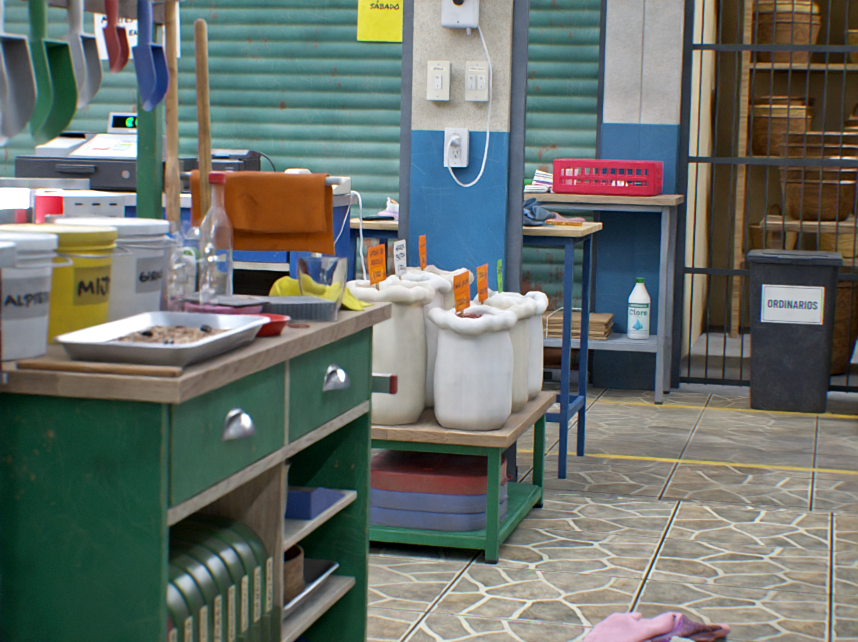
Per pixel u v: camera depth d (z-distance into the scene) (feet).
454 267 17.066
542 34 24.211
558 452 19.187
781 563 14.410
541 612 12.773
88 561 7.232
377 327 14.194
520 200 16.949
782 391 22.359
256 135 25.401
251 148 25.433
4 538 7.315
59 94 8.588
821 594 13.458
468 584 13.514
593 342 22.872
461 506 14.293
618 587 13.527
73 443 7.191
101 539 7.206
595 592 13.364
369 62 24.862
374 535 14.375
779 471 18.385
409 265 17.175
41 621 7.314
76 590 7.259
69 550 7.247
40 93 8.302
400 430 14.134
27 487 7.264
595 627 12.362
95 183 16.057
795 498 17.025
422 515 14.359
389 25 24.720
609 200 22.538
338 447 10.344
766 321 22.260
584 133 24.222
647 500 16.773
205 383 7.273
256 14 25.190
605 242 23.911
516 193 16.951
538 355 15.759
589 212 24.321
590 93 24.143
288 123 25.305
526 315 14.957
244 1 25.213
